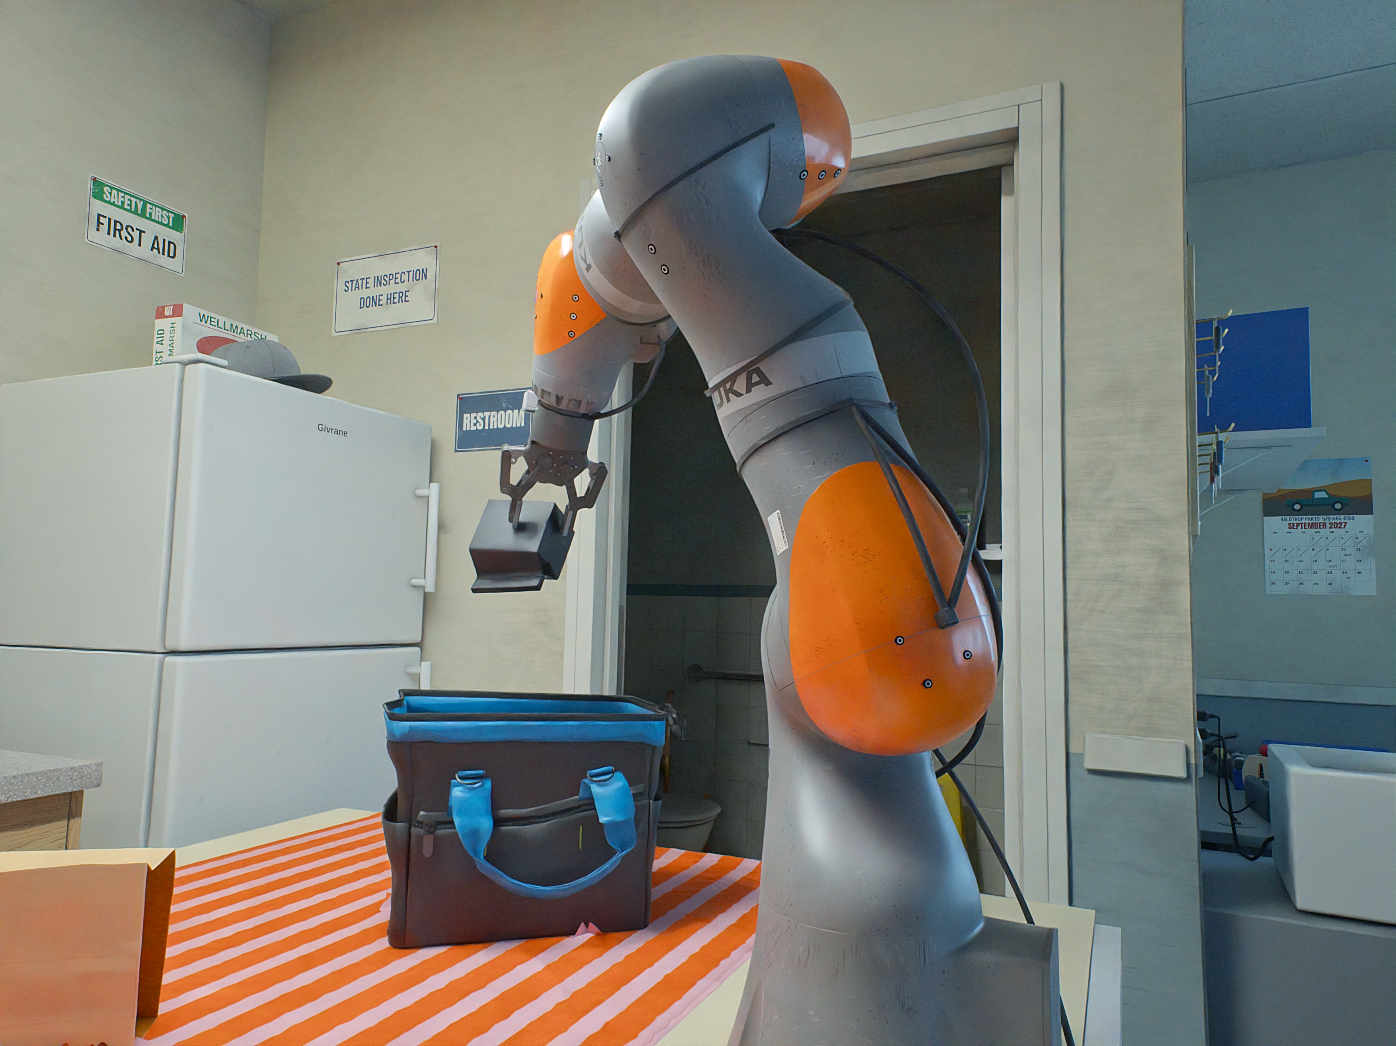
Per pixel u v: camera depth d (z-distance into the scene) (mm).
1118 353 1654
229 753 1754
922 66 1851
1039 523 1672
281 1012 909
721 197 719
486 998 945
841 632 665
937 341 3835
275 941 1095
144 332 2313
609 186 741
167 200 2376
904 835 721
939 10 1847
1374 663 3135
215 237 2491
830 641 672
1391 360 3190
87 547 1806
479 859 1060
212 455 1732
